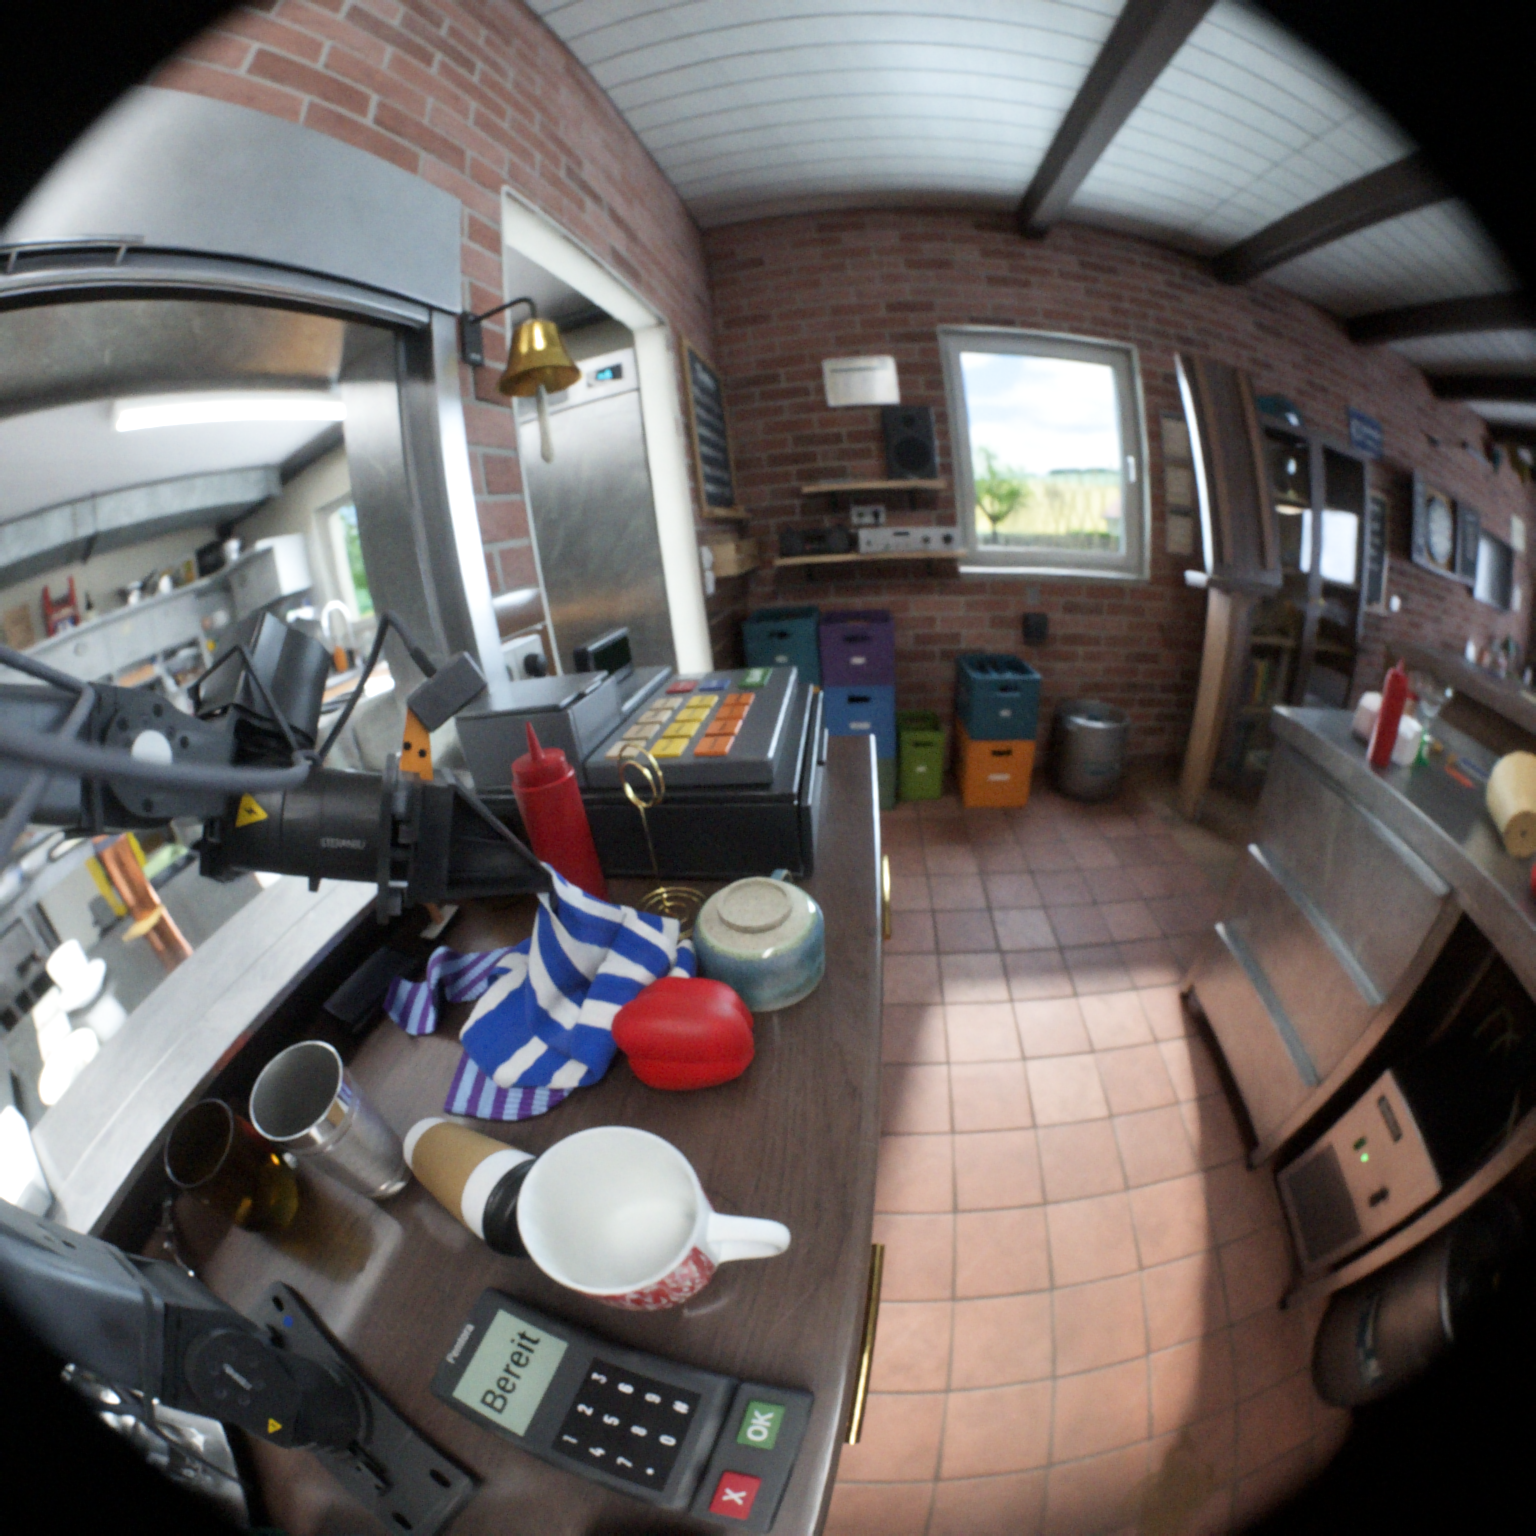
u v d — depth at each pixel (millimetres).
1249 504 1227
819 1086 303
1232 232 731
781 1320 163
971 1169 861
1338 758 548
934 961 1473
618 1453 77
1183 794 1868
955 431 1960
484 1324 130
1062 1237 646
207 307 169
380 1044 338
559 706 478
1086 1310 476
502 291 590
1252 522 1245
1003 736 2052
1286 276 783
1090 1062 1022
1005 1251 661
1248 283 991
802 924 372
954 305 1610
